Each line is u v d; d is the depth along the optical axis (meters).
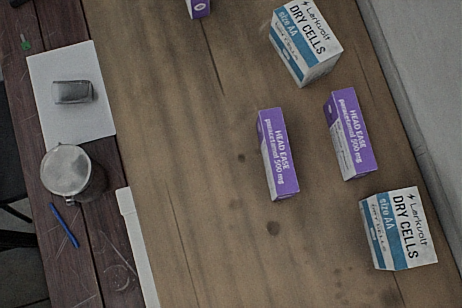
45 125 1.371
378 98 0.529
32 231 2.046
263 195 0.505
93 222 1.324
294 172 0.462
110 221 1.325
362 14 0.550
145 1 0.550
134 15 0.546
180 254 0.492
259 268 0.490
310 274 0.489
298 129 0.521
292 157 0.514
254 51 0.539
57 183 1.162
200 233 0.497
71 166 1.171
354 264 0.492
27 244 1.847
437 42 0.416
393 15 0.479
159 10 0.548
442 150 0.459
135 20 0.545
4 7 1.454
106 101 1.388
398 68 0.501
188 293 0.484
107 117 1.378
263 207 0.503
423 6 0.422
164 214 0.500
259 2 0.551
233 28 0.544
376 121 0.523
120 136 0.517
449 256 0.494
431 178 0.497
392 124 0.523
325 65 0.494
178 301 0.482
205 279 0.487
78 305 1.279
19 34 1.436
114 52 0.537
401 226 0.441
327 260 0.492
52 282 1.290
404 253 0.436
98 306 1.279
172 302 0.482
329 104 0.498
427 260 0.435
